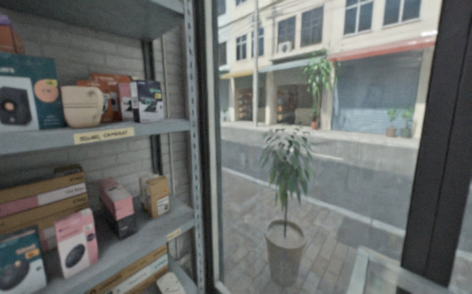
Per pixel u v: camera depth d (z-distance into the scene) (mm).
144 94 661
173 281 944
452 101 418
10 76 458
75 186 678
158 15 683
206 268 1301
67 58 761
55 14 667
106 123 675
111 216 718
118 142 933
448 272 455
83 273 550
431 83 438
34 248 489
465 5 389
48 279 532
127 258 611
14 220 569
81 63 796
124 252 627
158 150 1084
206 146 1148
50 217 635
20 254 471
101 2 593
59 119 534
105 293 735
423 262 486
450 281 467
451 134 425
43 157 737
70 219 535
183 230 773
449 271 454
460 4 394
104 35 847
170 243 1224
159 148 1076
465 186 419
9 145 399
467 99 402
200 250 854
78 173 681
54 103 523
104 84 685
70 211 674
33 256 489
